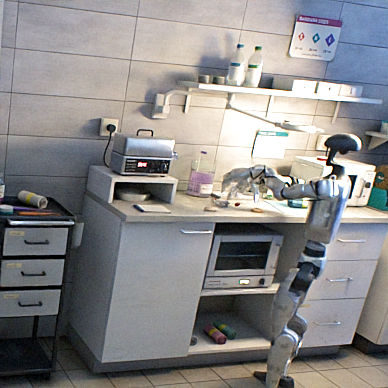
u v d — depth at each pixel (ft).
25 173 9.459
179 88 9.719
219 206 9.492
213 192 10.226
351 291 10.399
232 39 9.684
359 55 10.519
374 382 10.252
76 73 9.117
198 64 9.665
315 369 10.504
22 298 8.512
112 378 9.546
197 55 9.603
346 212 9.972
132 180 8.950
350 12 10.152
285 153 10.809
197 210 9.082
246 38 9.751
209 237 9.070
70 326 10.597
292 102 10.459
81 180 9.794
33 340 9.956
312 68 10.330
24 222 7.878
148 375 9.747
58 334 8.926
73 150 9.561
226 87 9.220
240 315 11.482
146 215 8.499
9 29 8.588
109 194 8.943
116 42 9.128
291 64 10.177
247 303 11.276
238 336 10.623
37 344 9.834
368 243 10.103
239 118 10.258
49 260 8.418
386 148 11.467
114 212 8.782
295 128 9.045
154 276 9.028
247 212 9.274
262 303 10.867
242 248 10.589
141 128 9.776
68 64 9.030
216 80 9.400
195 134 10.116
